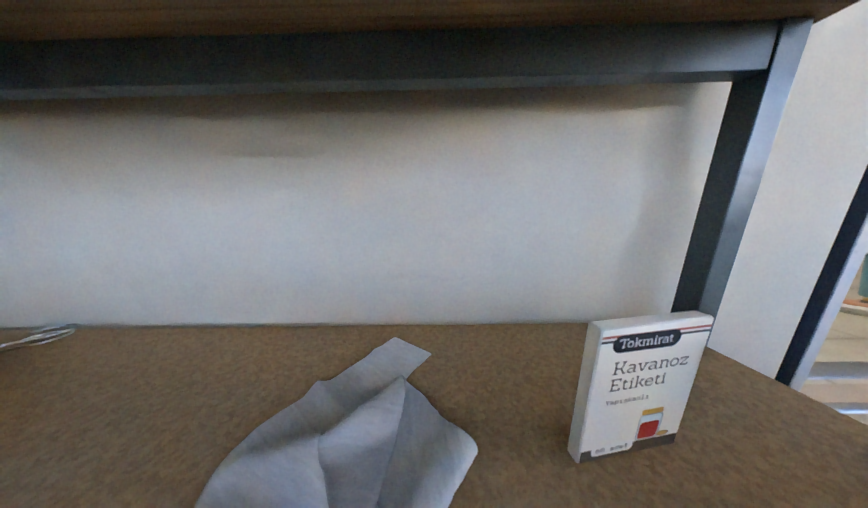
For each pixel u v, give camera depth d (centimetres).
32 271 39.8
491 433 19.6
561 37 24.9
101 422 21.4
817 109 32.5
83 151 34.7
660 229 37.1
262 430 20.0
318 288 40.2
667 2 22.2
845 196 35.5
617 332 14.4
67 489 16.1
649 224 36.9
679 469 16.6
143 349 33.2
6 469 17.5
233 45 25.3
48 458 18.2
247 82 26.2
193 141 34.2
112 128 33.9
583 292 40.0
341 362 29.5
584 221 36.8
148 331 38.5
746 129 27.3
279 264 39.1
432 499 14.3
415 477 15.6
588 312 41.0
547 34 24.8
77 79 26.3
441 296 40.4
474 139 33.9
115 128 33.9
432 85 27.4
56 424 21.3
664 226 36.9
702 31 24.7
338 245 38.2
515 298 40.4
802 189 35.3
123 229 37.8
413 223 37.1
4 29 23.9
